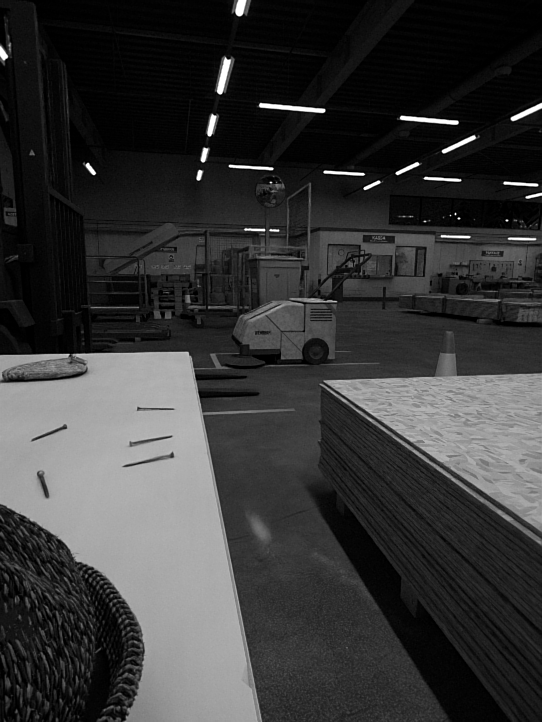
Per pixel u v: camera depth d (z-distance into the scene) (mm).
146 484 567
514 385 1658
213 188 19321
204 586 380
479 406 1372
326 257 17209
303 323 4282
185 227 19359
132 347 5256
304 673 930
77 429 768
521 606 726
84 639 210
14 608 189
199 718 266
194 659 307
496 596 771
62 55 10551
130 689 205
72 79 11755
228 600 364
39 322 2734
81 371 1174
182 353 1560
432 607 976
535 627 696
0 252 2510
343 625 1061
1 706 165
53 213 2667
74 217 3237
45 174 2618
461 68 10892
